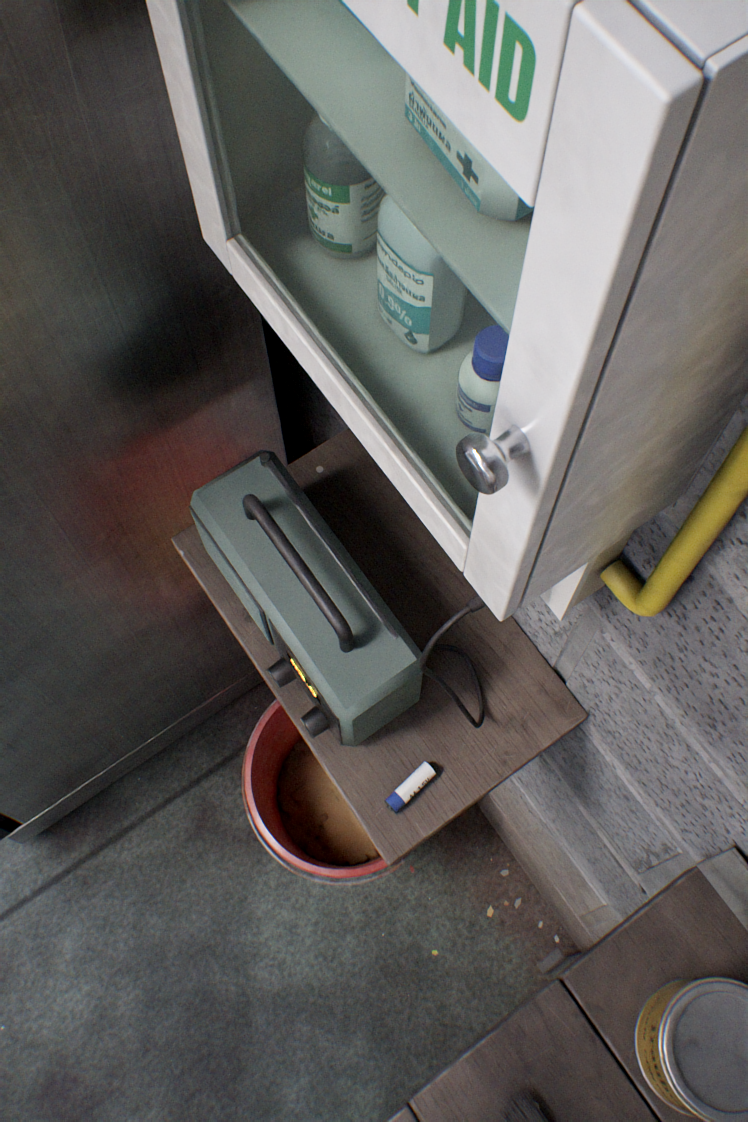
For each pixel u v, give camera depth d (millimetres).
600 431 405
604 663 855
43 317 767
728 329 402
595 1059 856
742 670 661
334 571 888
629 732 896
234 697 1734
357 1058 1581
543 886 1609
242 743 1753
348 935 1643
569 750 1083
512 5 269
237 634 987
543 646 967
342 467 1052
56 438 889
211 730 1761
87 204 709
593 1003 871
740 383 477
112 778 1677
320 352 596
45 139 649
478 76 299
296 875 1676
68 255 735
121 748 1592
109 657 1304
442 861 1684
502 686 969
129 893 1667
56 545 1023
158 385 917
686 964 882
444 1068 869
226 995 1612
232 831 1701
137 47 638
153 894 1666
